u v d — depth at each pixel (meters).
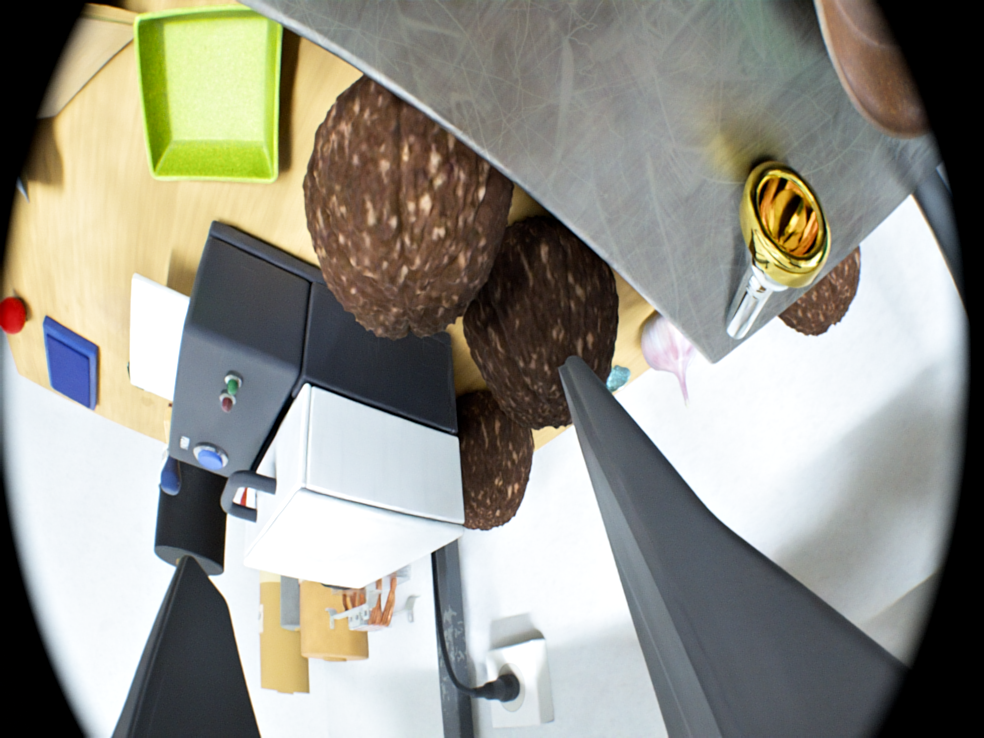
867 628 0.220
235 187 0.236
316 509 0.235
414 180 0.169
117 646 0.607
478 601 0.598
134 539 0.734
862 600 0.232
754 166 0.136
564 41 0.105
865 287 0.280
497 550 0.593
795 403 0.327
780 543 0.311
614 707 0.398
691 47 0.104
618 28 0.102
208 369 0.233
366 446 0.265
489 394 0.428
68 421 0.679
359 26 0.095
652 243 0.163
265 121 0.204
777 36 0.097
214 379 0.241
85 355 0.292
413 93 0.112
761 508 0.335
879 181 0.136
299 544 0.281
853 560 0.249
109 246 0.235
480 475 0.398
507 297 0.263
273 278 0.259
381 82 0.109
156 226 0.238
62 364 0.288
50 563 0.539
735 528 0.351
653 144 0.130
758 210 0.128
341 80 0.205
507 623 0.547
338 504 0.237
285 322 0.255
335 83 0.205
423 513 0.275
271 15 0.087
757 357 0.368
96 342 0.300
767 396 0.352
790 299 0.198
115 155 0.189
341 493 0.241
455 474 0.305
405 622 0.725
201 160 0.202
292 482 0.235
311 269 0.283
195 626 0.058
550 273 0.258
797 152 0.130
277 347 0.245
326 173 0.179
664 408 0.444
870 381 0.267
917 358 0.227
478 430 0.403
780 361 0.347
